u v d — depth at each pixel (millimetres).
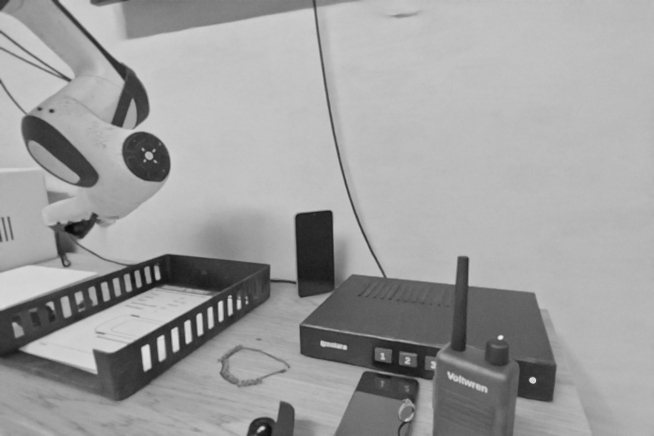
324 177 779
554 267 655
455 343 305
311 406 422
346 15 700
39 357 526
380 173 735
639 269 609
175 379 477
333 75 731
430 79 669
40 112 474
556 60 596
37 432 395
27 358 524
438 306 555
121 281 715
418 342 456
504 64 623
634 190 591
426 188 709
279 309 680
